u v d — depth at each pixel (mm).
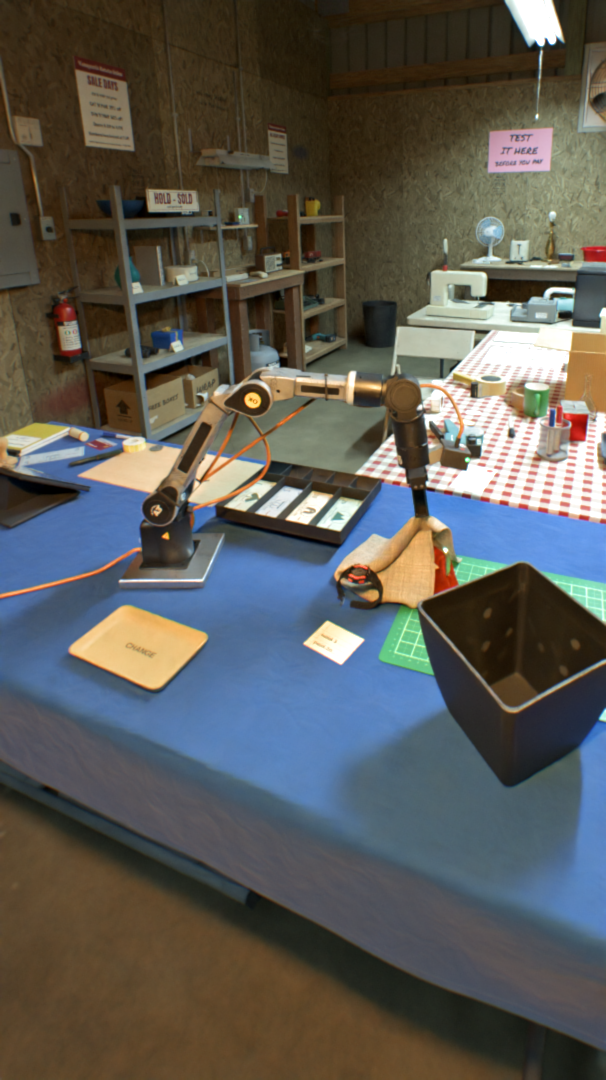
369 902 628
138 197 3332
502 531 1179
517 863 585
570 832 613
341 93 5756
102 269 3344
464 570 1050
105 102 3250
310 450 3340
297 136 5226
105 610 959
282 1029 991
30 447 1586
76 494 1333
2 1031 992
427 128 5385
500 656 802
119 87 3330
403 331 3219
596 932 529
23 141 2783
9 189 2682
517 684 795
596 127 4844
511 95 5033
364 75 5583
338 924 659
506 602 802
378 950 642
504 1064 948
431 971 621
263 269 4383
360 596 981
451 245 5589
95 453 1573
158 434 3326
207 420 969
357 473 1440
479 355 2556
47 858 1255
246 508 1197
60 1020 1004
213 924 1137
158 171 3679
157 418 3387
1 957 1090
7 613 954
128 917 1149
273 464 1376
